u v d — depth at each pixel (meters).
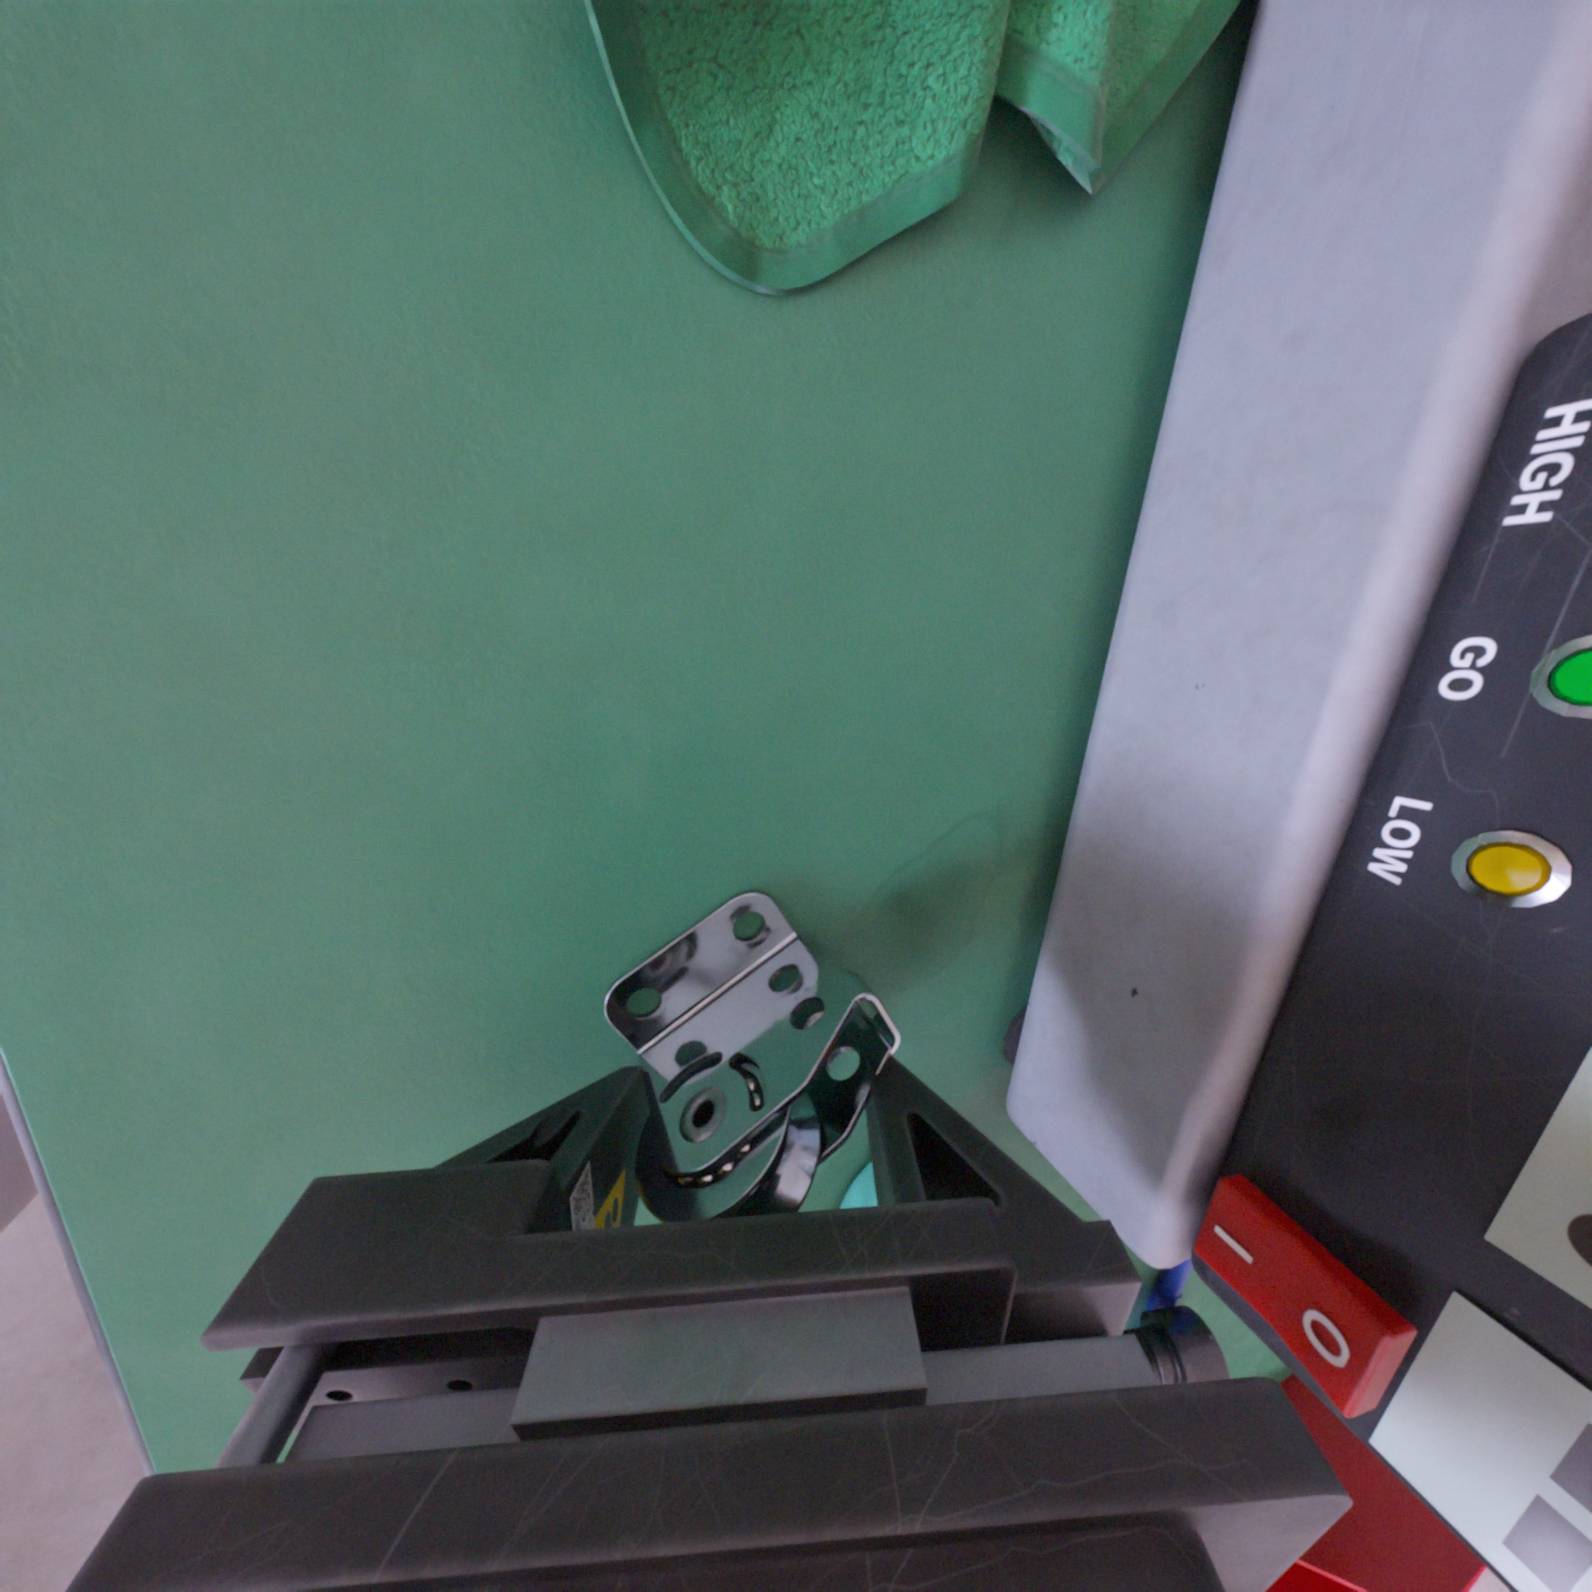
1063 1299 0.079
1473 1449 0.084
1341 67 0.090
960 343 0.109
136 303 0.069
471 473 0.086
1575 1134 0.075
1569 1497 0.076
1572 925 0.075
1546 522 0.076
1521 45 0.074
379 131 0.072
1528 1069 0.079
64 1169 0.092
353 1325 0.059
